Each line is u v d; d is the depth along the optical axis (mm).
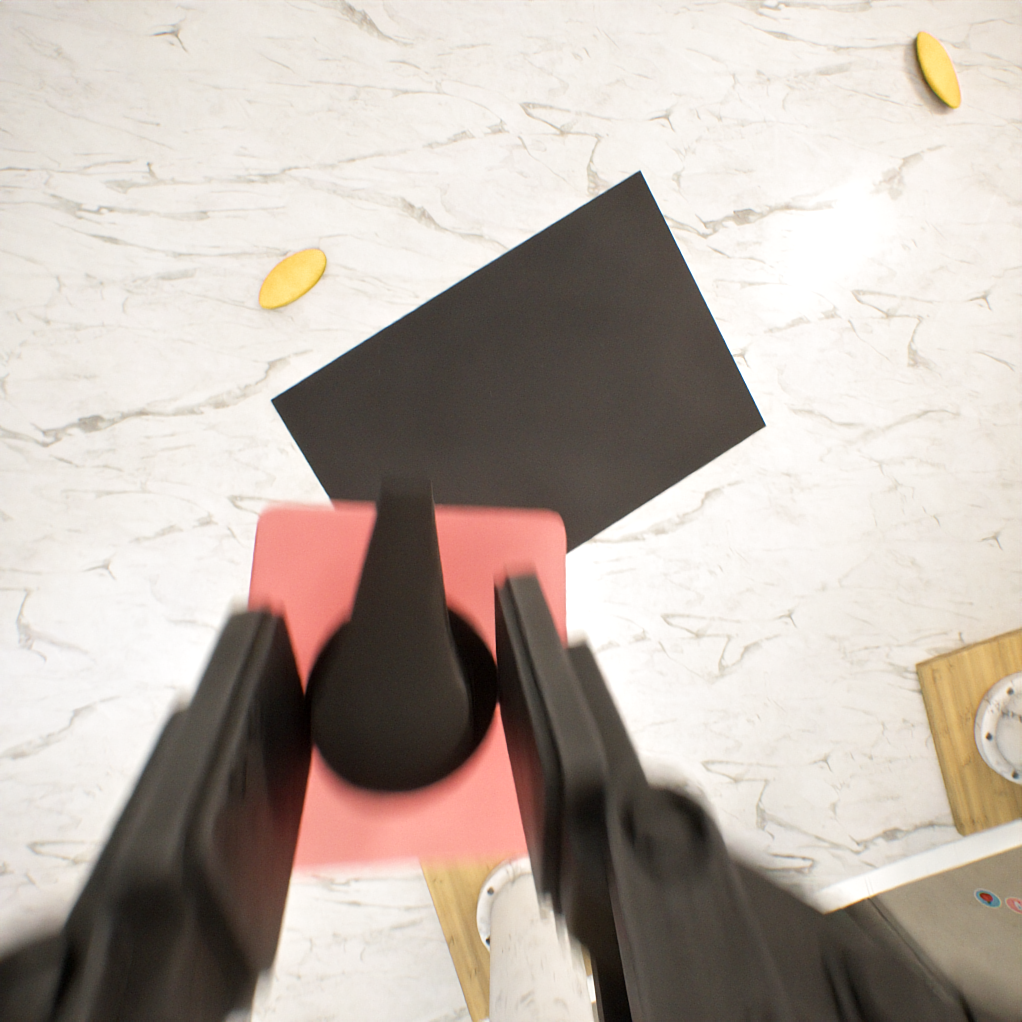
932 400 577
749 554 575
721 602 577
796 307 555
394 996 586
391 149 509
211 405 516
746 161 538
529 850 76
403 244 518
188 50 488
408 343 524
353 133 505
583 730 60
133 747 539
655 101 525
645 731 583
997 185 561
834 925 51
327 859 108
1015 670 602
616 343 541
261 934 62
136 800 61
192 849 51
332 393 522
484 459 540
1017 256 570
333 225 511
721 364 551
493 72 510
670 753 588
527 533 131
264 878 64
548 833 62
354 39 498
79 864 545
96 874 54
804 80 536
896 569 591
